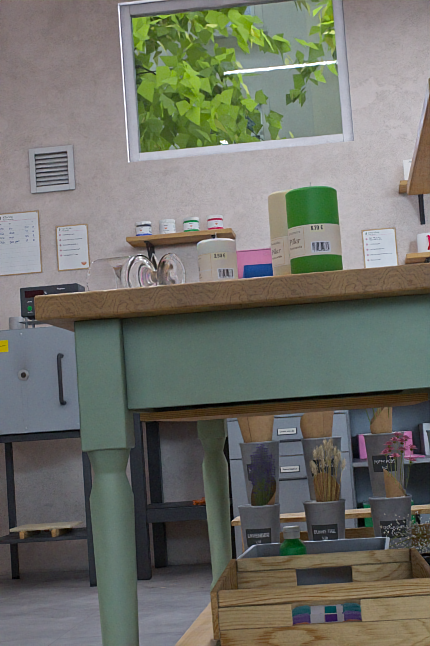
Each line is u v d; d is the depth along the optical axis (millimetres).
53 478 5947
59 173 6060
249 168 5960
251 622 1616
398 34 5929
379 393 2260
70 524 5362
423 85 5896
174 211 5985
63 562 5908
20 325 5713
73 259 6018
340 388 1560
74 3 6127
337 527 3716
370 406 2125
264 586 2001
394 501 3688
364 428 5776
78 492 5927
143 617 4219
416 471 5733
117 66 6076
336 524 3715
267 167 5950
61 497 5935
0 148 6110
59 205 6052
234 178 5964
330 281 1513
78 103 6083
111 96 6067
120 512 1566
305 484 5121
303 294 1516
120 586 1558
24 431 5241
